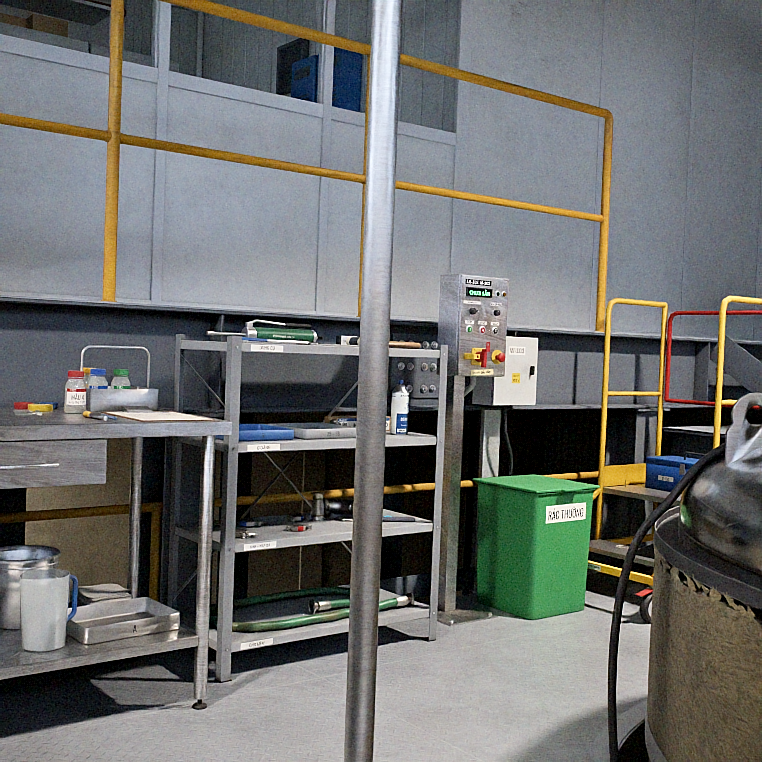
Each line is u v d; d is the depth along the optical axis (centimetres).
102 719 278.6
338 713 290.0
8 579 284.6
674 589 219.6
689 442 513.0
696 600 206.1
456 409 402.3
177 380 338.8
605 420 472.8
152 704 291.5
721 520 209.5
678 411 1211.4
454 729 281.2
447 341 389.4
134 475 326.7
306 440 330.5
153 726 275.0
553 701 307.0
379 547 167.0
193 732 271.9
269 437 324.3
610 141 487.0
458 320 385.1
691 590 209.2
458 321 385.1
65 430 257.4
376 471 165.6
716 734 196.2
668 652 221.6
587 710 300.3
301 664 333.1
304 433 332.8
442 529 405.5
